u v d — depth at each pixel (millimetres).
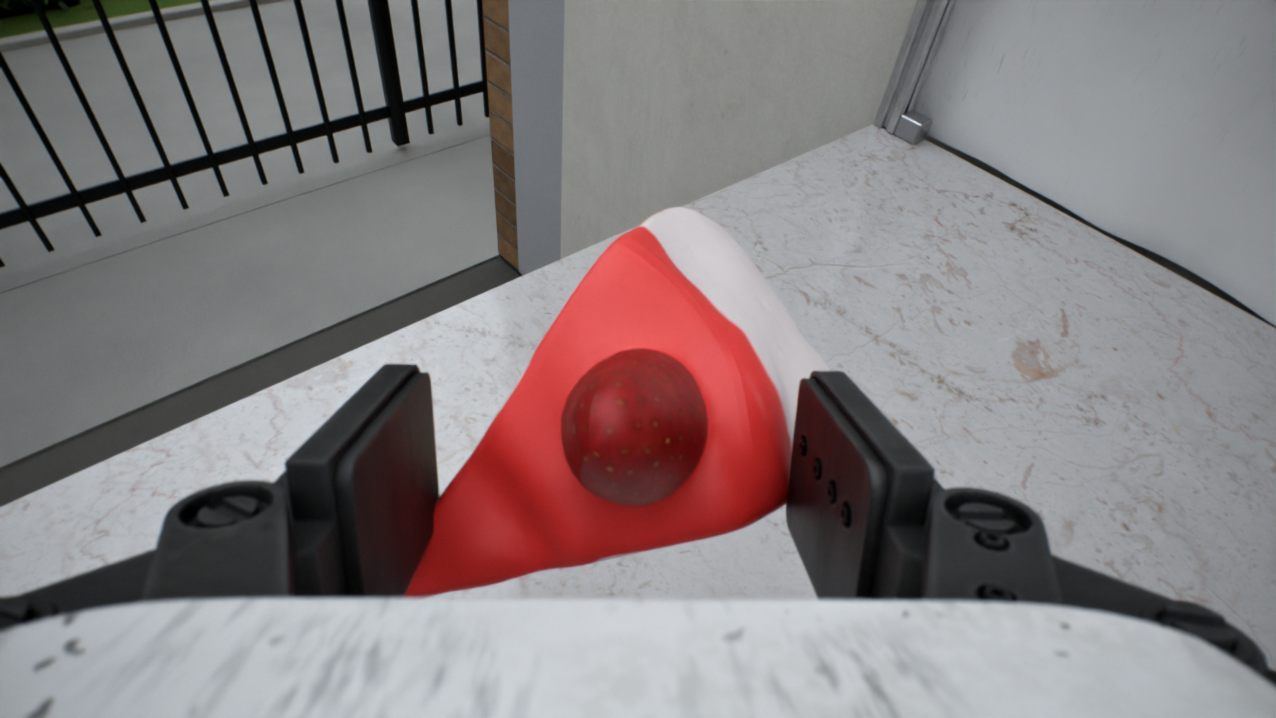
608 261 125
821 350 563
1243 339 631
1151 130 667
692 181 1252
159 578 63
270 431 456
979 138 807
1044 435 522
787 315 169
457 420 478
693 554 425
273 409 468
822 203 717
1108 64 674
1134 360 594
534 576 405
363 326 1781
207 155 1945
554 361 121
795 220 690
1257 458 528
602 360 110
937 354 574
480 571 120
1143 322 633
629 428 87
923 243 685
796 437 122
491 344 531
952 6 747
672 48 1145
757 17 993
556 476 119
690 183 1259
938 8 734
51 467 1411
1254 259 652
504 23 1482
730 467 119
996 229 717
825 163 775
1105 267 689
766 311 152
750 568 422
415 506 111
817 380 118
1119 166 702
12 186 1666
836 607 52
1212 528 477
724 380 123
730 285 146
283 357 1682
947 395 542
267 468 436
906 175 775
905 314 605
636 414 88
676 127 1222
